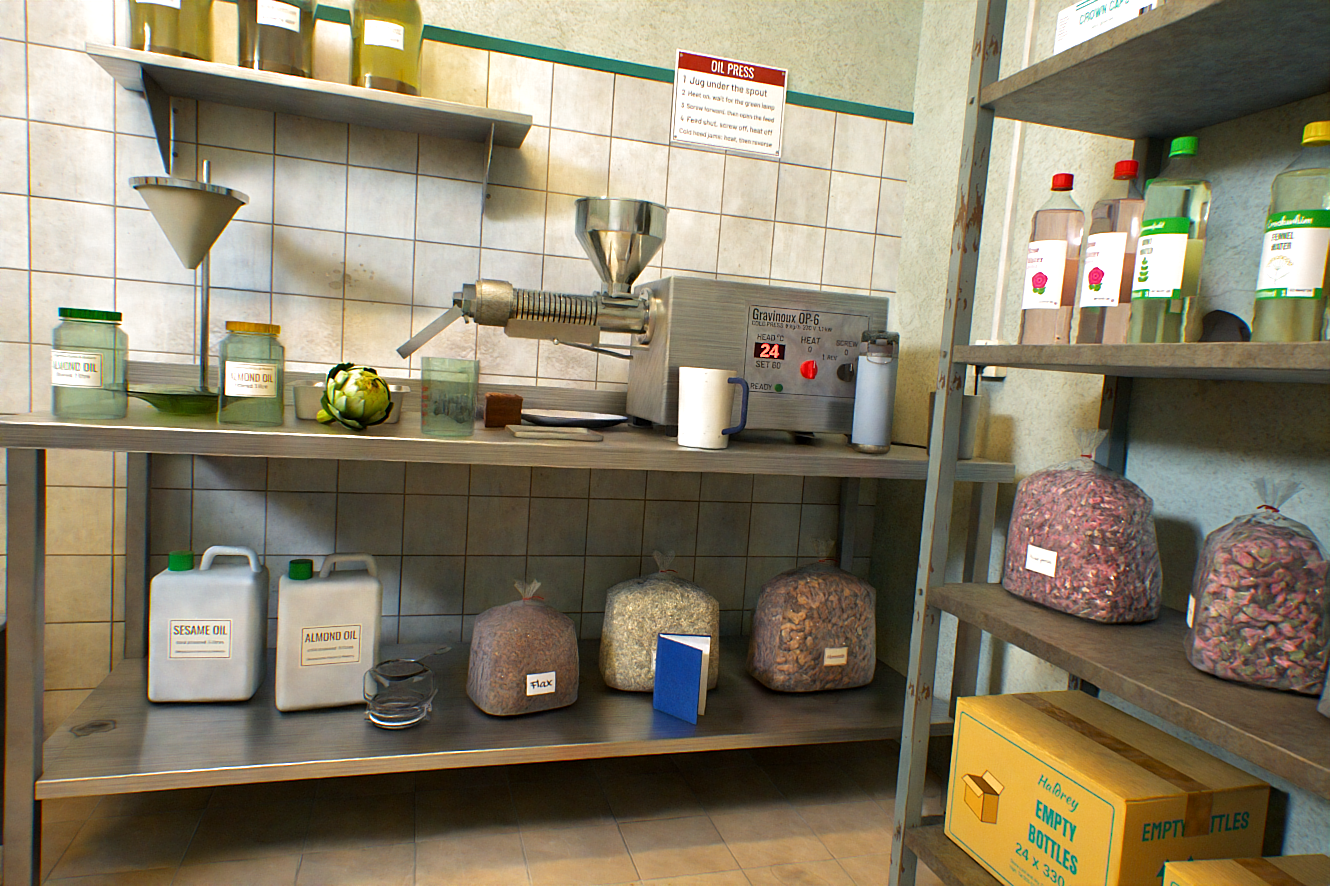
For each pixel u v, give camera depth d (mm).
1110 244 1301
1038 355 1270
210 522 1961
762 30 2208
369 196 1979
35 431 1284
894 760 2191
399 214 2002
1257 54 1154
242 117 1889
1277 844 1319
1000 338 1957
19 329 1817
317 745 1532
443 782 1916
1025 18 1935
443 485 2100
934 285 2221
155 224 1865
